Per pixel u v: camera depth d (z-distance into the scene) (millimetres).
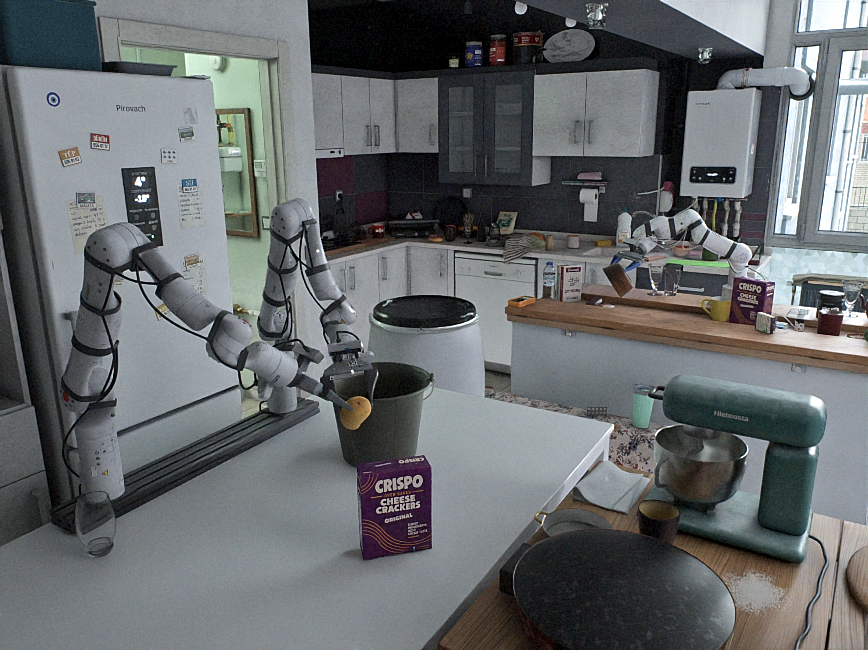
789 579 1371
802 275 4340
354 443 1960
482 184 5218
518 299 3381
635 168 4584
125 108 2154
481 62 4742
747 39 3768
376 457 1959
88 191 2089
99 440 1697
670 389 1522
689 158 4371
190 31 3108
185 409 2515
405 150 5137
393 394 2159
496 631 1238
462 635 1230
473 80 4716
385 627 1353
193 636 1335
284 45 3590
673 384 1528
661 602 1160
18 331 2186
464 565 1543
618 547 1314
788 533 1457
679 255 4237
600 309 3273
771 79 4123
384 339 2745
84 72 2036
